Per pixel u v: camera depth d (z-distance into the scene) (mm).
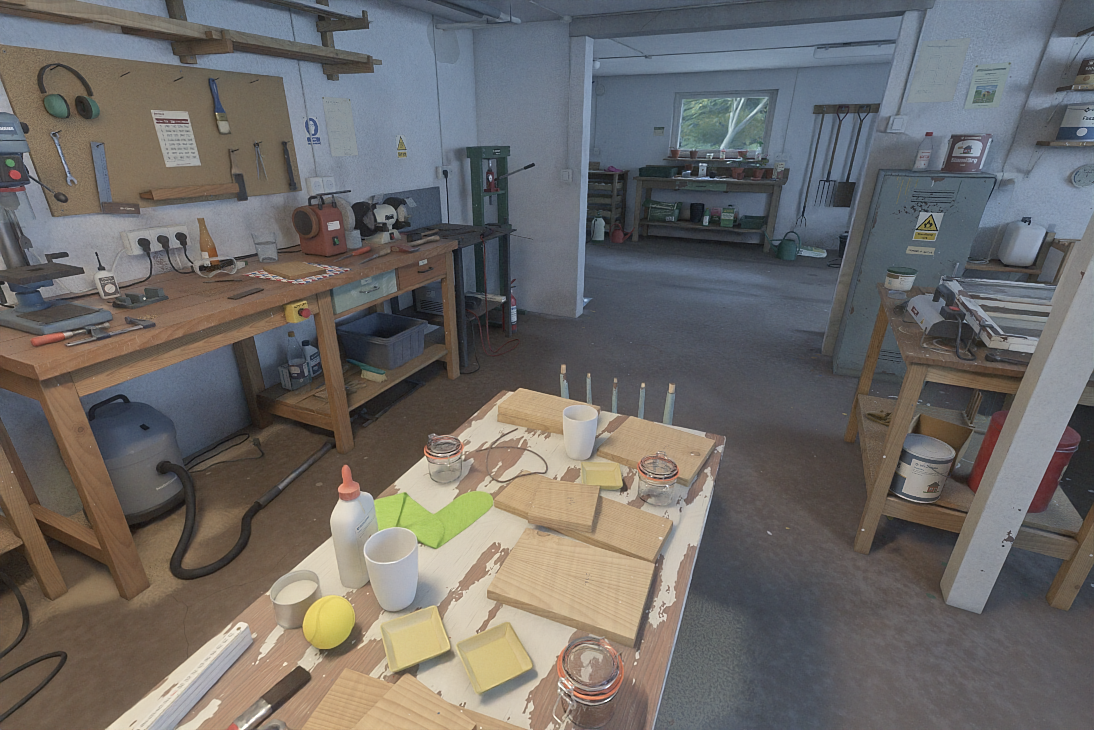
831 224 7087
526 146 4163
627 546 958
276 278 2259
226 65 2440
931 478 1827
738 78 6939
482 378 3411
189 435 2582
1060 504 1869
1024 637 1701
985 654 1644
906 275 2329
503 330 4182
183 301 1965
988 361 1643
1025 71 2881
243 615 847
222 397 2700
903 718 1463
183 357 1824
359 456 2592
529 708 712
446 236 3510
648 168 7262
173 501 2162
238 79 2480
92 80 2002
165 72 2209
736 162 7291
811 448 2679
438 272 3043
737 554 2007
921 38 3000
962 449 2023
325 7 2519
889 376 3369
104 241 2134
